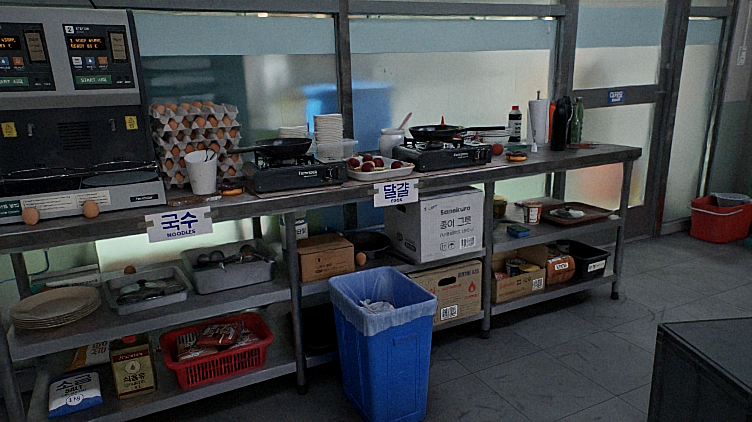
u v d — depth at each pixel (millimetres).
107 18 1792
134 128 1939
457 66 6830
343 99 2598
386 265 2230
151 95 2350
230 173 2165
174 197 1943
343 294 1904
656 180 3847
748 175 4131
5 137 1777
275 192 1952
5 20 1675
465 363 2352
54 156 1850
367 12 2549
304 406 2089
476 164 2315
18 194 1635
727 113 3957
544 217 2774
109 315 1853
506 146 2793
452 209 2249
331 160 2029
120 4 2092
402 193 2119
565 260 2746
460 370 2300
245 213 1852
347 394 2114
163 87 2363
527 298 2623
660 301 2904
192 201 1834
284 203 1908
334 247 2104
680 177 4613
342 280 2080
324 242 2170
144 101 1897
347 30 2524
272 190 1934
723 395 1528
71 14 1750
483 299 2507
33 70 1733
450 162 2258
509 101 6397
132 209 1788
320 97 2894
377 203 2078
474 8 2809
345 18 2506
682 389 1702
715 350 1619
